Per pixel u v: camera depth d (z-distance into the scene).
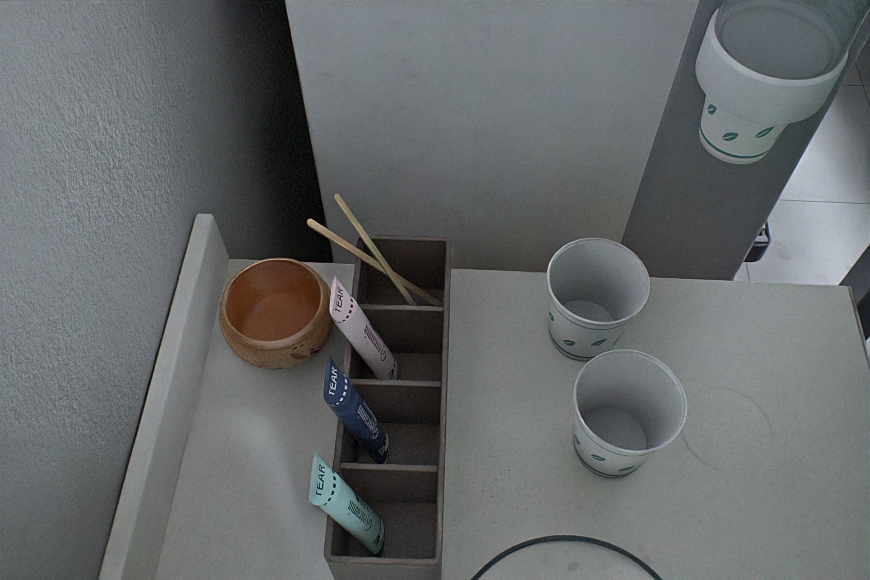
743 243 0.814
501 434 0.606
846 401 0.622
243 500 0.578
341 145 0.725
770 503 0.578
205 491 0.582
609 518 0.572
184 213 0.622
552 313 0.608
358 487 0.547
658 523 0.570
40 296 0.412
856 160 1.950
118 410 0.515
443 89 0.662
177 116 0.597
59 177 0.426
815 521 0.570
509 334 0.654
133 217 0.526
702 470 0.591
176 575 0.549
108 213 0.488
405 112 0.686
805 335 0.654
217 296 0.661
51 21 0.410
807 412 0.617
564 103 0.668
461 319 0.661
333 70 0.651
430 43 0.623
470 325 0.658
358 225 0.606
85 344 0.465
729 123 0.573
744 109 0.539
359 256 0.599
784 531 0.567
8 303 0.383
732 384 0.630
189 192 0.632
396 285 0.619
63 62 0.424
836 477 0.588
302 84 0.666
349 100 0.678
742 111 0.541
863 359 0.642
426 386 0.550
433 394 0.560
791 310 0.667
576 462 0.595
